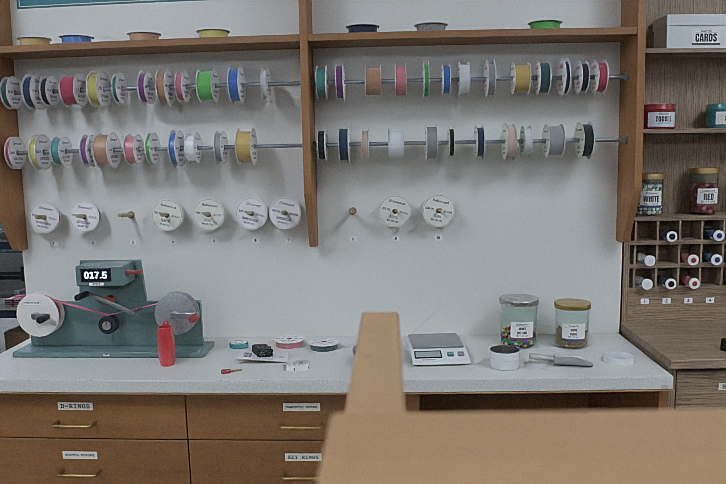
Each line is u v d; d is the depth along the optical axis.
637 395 1.686
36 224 1.859
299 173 1.853
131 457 1.619
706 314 1.876
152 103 1.789
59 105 1.853
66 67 1.838
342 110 1.825
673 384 1.562
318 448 1.597
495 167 1.830
